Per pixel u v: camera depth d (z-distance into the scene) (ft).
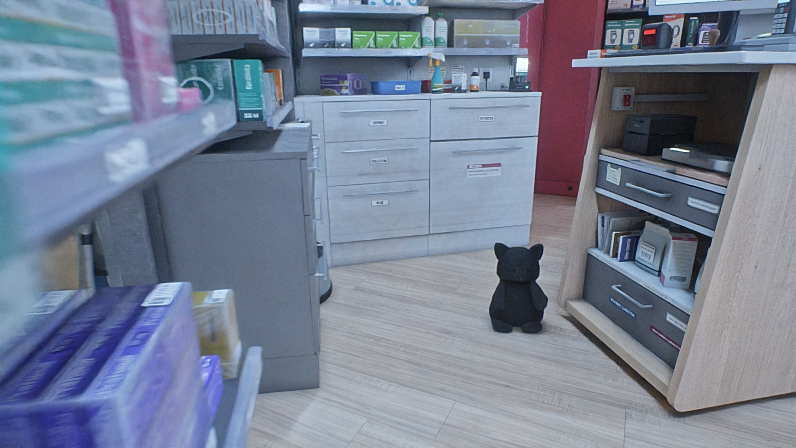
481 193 8.603
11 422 0.739
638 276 5.276
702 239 6.370
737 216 3.893
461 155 8.287
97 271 4.363
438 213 8.500
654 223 5.348
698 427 4.417
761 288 4.185
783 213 3.980
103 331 0.949
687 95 5.729
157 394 0.924
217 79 4.030
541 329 6.059
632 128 5.349
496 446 4.246
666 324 4.853
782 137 3.747
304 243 4.569
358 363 5.509
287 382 5.000
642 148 5.213
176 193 4.249
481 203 8.662
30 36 0.574
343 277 7.859
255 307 4.692
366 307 6.836
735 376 4.457
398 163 8.037
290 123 6.843
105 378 0.799
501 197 8.732
